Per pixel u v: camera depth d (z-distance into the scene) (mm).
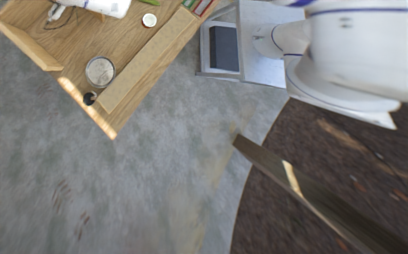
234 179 1687
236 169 1700
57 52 1109
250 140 1636
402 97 541
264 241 1643
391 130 1824
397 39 514
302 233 1665
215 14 1616
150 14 1120
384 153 1790
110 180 1660
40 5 1090
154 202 1639
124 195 1642
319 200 1271
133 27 1160
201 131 1748
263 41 1210
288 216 1674
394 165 1779
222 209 1650
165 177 1670
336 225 1231
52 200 1638
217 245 1617
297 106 1827
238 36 1306
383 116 942
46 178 1664
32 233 1611
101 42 1136
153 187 1655
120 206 1630
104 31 1153
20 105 1786
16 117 1764
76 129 1740
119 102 1057
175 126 1753
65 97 1803
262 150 1534
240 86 1843
